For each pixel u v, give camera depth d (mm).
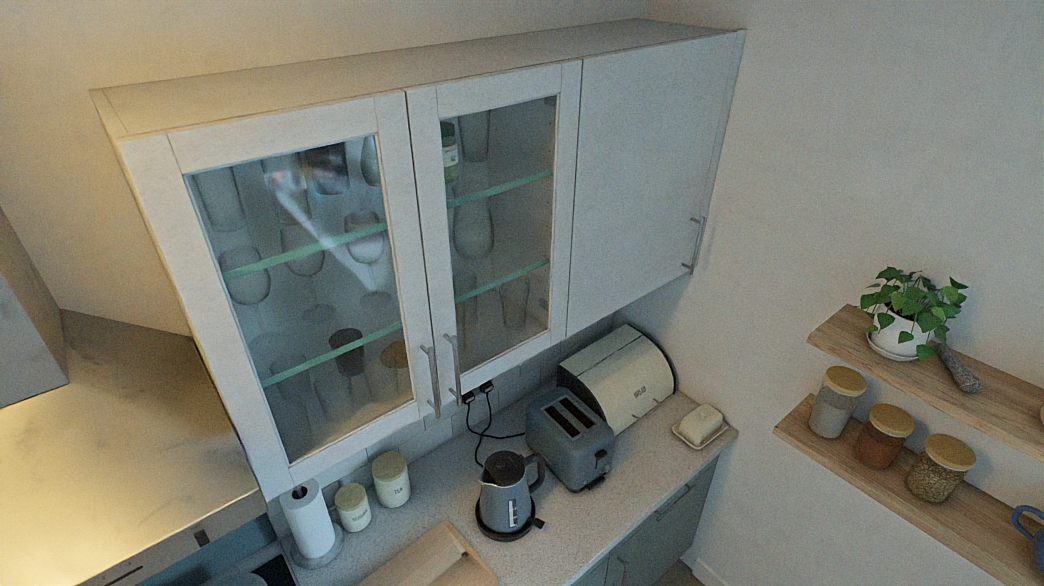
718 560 2211
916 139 1181
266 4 975
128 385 880
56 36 820
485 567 1459
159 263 1046
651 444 1827
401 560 1476
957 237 1183
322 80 916
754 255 1594
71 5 816
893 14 1137
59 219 918
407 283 1030
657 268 1611
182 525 775
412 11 1149
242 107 775
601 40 1246
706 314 1815
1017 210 1088
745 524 2015
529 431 1755
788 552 1893
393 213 944
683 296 1868
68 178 902
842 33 1222
